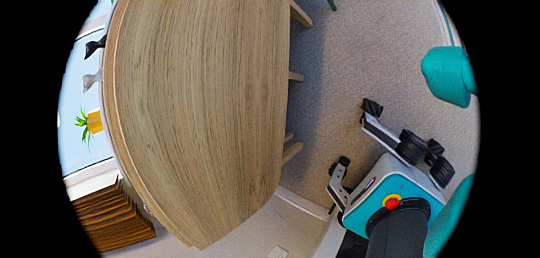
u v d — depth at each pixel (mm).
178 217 152
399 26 220
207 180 196
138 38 65
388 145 223
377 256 80
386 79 363
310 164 736
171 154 139
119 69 60
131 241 172
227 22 148
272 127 312
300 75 588
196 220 185
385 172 180
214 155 199
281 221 662
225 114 199
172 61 112
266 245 500
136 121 94
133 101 86
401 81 314
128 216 211
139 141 100
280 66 278
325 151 652
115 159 241
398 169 158
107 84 59
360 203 217
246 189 291
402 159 179
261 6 180
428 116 240
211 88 167
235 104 210
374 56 369
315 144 686
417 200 101
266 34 216
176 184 149
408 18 159
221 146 207
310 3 456
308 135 704
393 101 364
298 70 643
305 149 738
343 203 333
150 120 109
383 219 149
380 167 214
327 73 545
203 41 134
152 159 117
